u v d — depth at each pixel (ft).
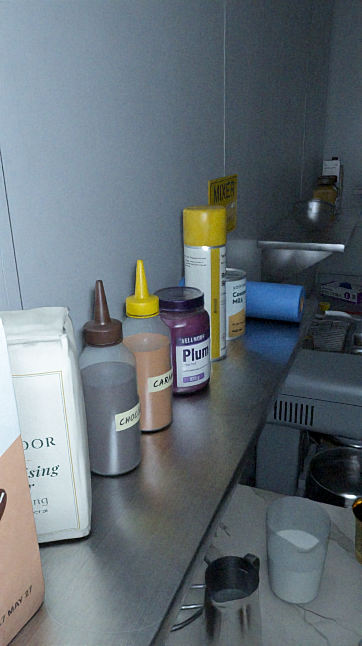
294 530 3.516
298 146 7.342
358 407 4.278
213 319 2.564
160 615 1.244
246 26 4.433
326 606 3.265
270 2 5.089
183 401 2.246
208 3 3.559
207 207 2.467
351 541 3.778
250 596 2.728
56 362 1.300
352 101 9.364
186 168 3.499
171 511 1.588
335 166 7.095
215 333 2.594
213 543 3.797
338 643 3.027
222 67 3.967
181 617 3.220
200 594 3.378
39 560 1.242
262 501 4.217
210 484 1.706
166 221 3.279
